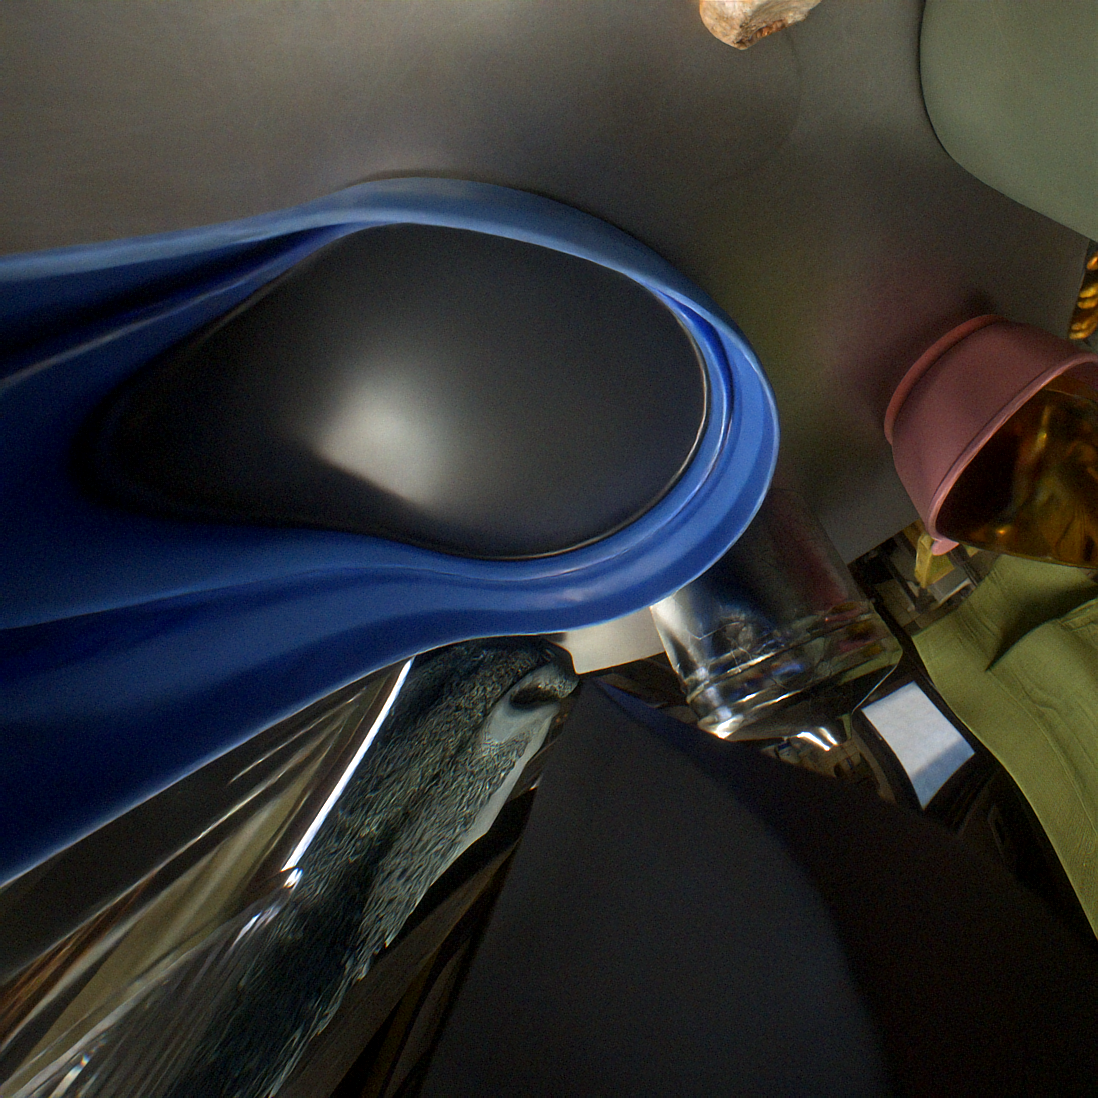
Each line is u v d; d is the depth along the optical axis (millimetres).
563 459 128
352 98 69
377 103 73
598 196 109
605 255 83
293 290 69
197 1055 101
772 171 133
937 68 133
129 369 60
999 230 206
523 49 87
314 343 74
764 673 120
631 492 151
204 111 55
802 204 143
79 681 72
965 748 2202
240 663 79
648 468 151
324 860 104
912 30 138
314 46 59
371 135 74
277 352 70
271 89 57
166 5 50
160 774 74
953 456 171
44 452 61
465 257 94
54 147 52
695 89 112
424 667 127
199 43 52
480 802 119
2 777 70
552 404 119
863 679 130
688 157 118
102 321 54
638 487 152
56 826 70
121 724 74
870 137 146
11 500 62
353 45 65
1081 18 89
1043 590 226
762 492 141
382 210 58
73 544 67
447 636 96
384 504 96
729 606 143
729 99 117
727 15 97
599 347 122
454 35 78
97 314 55
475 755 118
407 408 94
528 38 87
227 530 77
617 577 146
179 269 55
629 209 115
